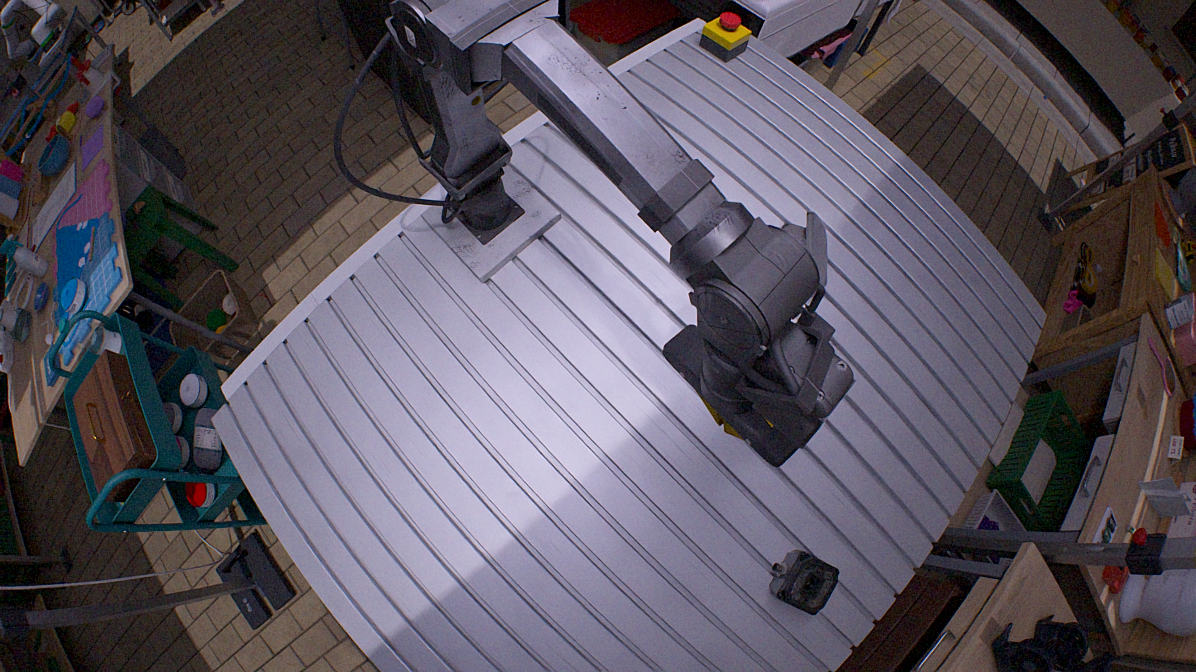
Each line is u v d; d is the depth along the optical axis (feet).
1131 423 1.953
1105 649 1.737
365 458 1.903
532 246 2.183
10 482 3.895
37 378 2.109
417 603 1.731
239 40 6.534
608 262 2.161
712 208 0.825
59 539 3.774
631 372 2.030
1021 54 6.365
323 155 5.502
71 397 2.094
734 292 0.794
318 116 5.723
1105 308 4.352
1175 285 2.327
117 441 1.831
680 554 1.805
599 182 2.284
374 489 1.866
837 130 2.426
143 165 4.049
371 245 2.201
